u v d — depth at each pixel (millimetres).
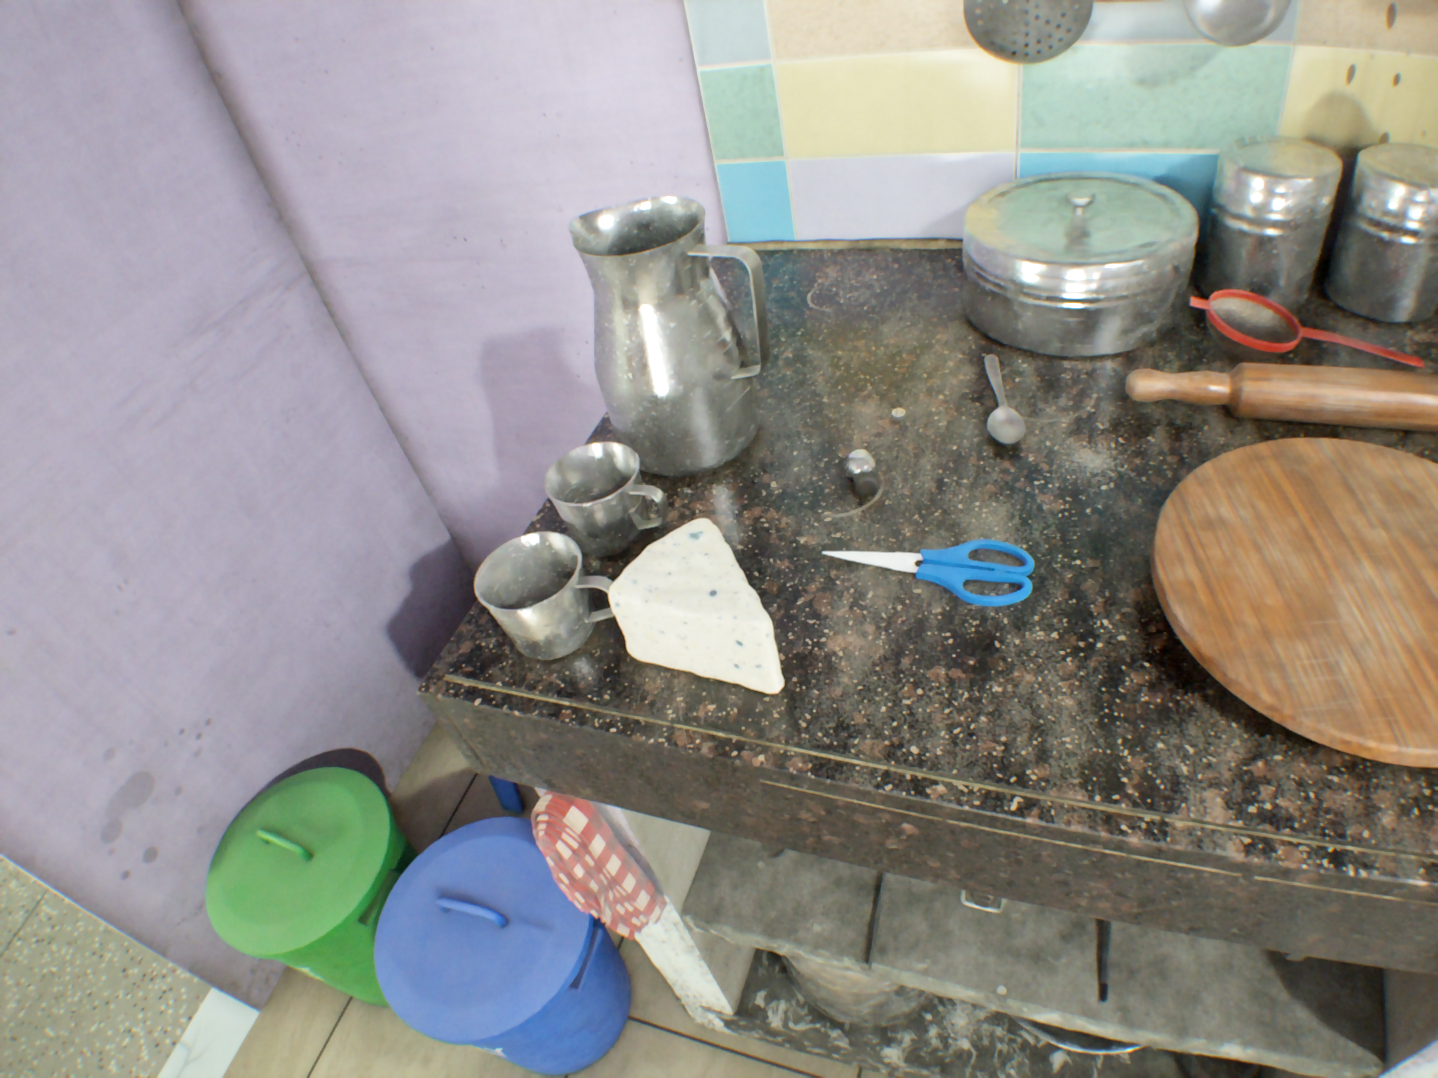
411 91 960
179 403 1062
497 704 550
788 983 1078
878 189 863
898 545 582
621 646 561
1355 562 454
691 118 882
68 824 964
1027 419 654
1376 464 503
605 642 567
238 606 1190
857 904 794
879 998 932
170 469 1062
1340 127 668
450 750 1597
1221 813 408
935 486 618
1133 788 427
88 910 992
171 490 1067
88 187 900
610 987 1098
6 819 887
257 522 1207
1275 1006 654
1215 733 439
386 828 1110
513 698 551
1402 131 648
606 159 949
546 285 1111
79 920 1449
